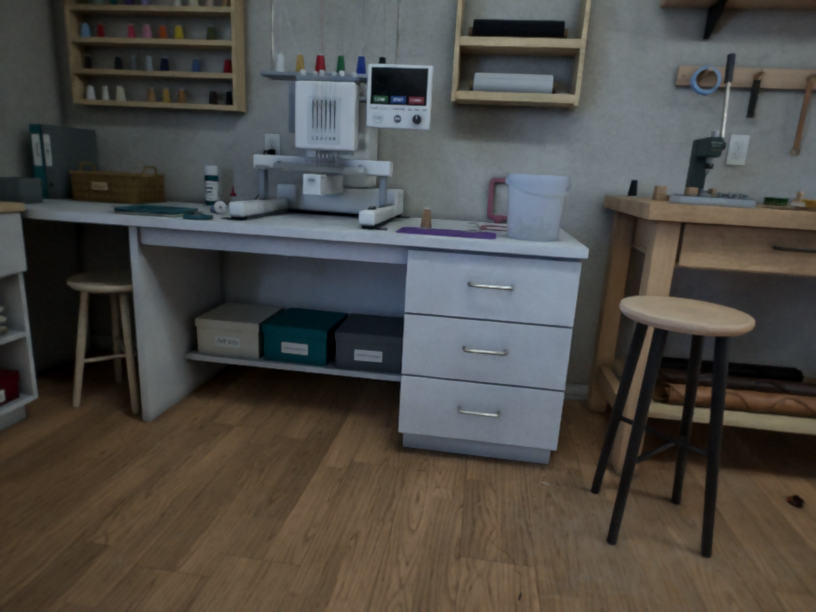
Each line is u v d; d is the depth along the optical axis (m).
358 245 1.739
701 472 1.858
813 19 1.970
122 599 1.192
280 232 1.704
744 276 2.212
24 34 2.232
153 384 1.997
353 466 1.776
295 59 2.266
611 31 2.073
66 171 2.271
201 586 1.241
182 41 2.233
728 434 2.158
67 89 2.441
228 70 2.261
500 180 2.247
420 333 1.737
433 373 1.763
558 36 1.997
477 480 1.734
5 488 1.560
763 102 2.055
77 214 1.791
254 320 2.185
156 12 2.245
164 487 1.606
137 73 2.292
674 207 1.557
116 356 2.126
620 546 1.457
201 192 2.464
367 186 2.144
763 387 1.916
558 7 2.080
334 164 1.923
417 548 1.405
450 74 2.192
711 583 1.339
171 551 1.346
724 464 1.921
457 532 1.477
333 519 1.503
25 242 2.230
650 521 1.572
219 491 1.602
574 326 2.361
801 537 1.537
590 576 1.340
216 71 2.326
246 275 2.442
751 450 2.036
